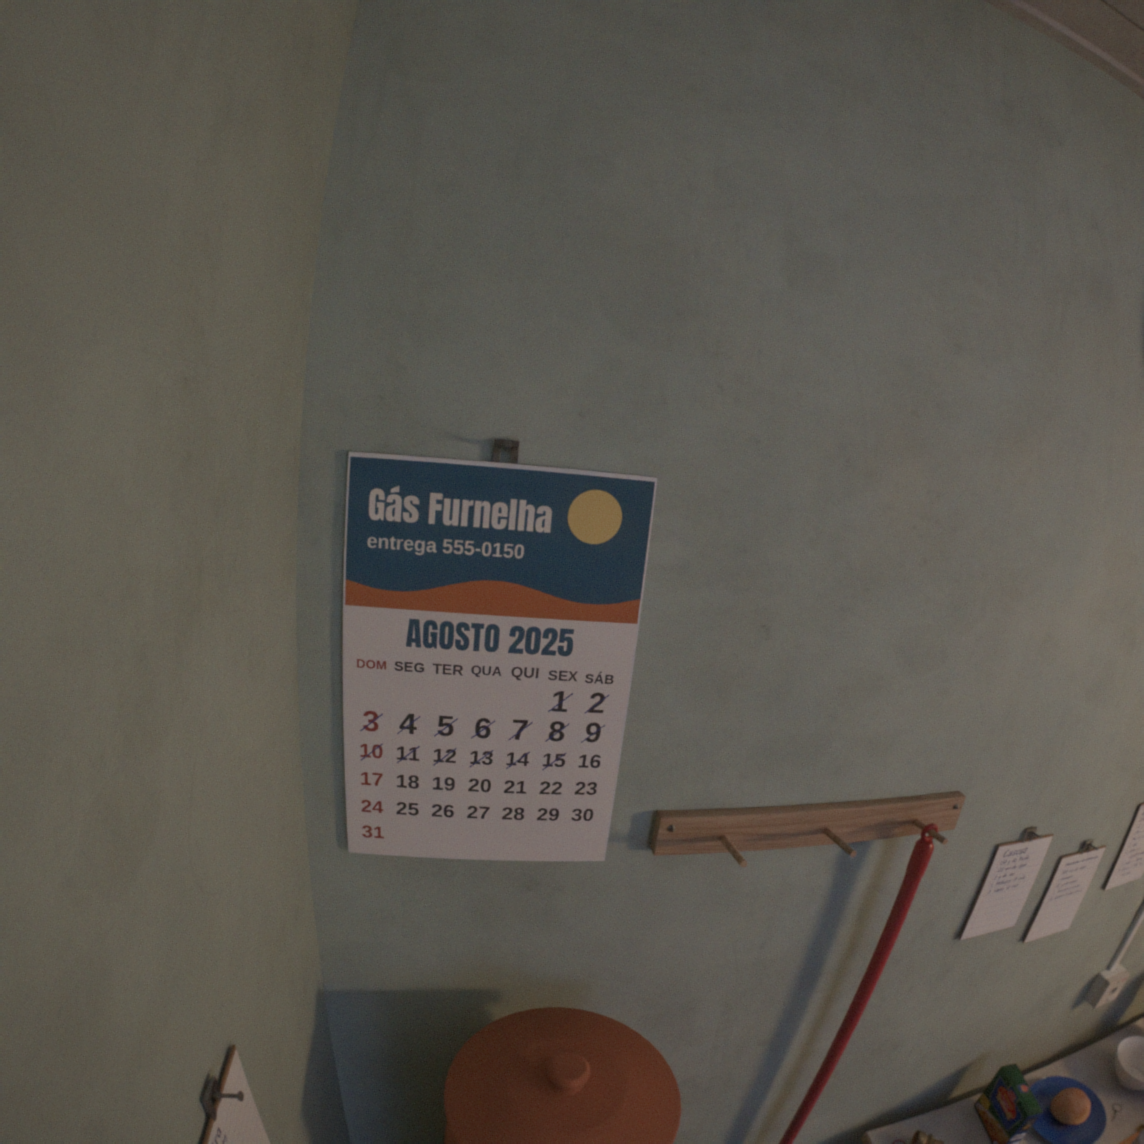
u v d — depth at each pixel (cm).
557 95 49.7
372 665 58.1
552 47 48.5
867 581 63.8
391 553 56.1
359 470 54.2
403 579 56.8
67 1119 15.7
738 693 64.5
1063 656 70.6
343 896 64.0
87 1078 18.0
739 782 67.0
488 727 60.9
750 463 59.4
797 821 67.5
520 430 56.0
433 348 53.5
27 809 17.7
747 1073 80.3
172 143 23.2
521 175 51.1
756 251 55.1
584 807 64.2
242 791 42.3
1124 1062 88.4
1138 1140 60.3
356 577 56.2
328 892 63.7
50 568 19.6
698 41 49.8
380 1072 71.2
